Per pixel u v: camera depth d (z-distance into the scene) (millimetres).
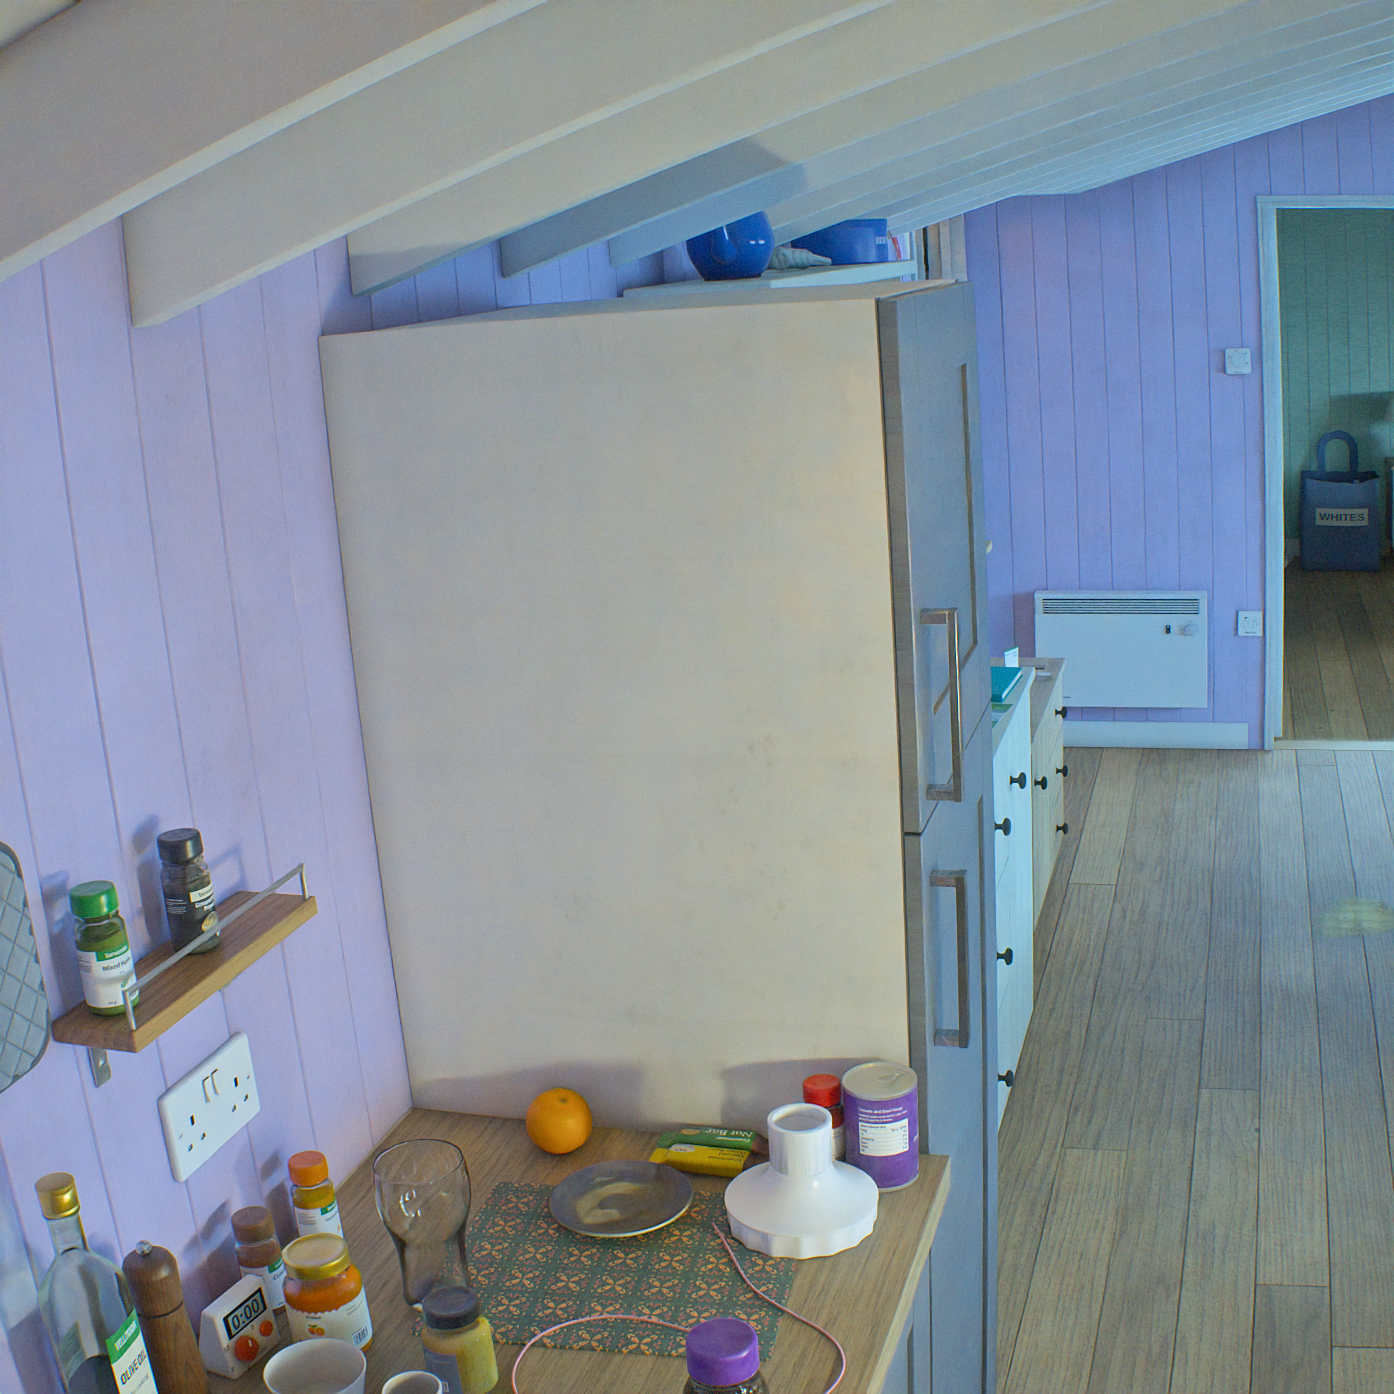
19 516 1285
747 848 1728
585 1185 1726
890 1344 1471
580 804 1771
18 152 951
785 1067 1783
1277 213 8661
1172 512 5780
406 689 1796
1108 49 1870
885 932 1708
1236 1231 3077
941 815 1780
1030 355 5784
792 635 1654
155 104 917
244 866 1608
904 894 1691
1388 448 8812
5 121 949
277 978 1664
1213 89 2919
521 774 1782
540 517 1699
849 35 1562
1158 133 3707
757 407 1604
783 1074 1786
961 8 1524
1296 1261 2954
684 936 1776
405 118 1295
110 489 1397
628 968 1806
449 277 2007
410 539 1748
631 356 1627
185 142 917
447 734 1796
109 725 1404
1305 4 2125
